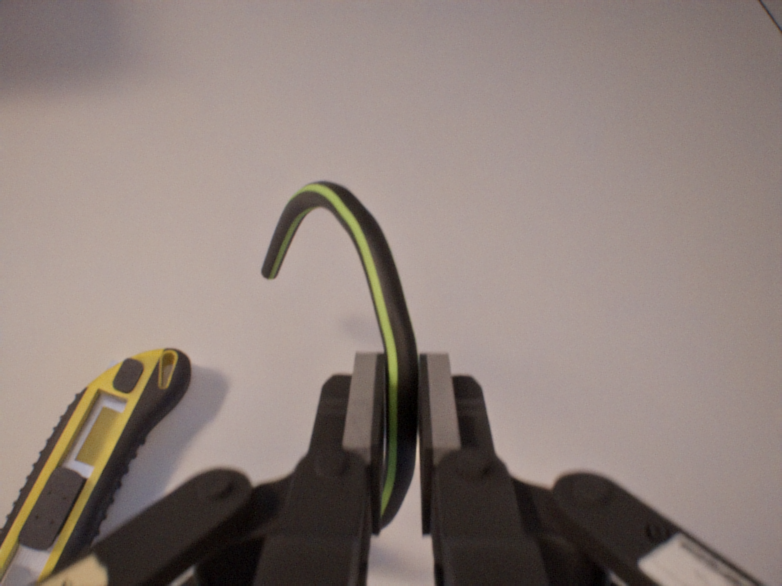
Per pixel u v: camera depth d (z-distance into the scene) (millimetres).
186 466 266
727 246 416
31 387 260
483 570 79
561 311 355
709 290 395
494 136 395
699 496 332
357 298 321
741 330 389
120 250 295
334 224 335
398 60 398
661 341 367
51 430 256
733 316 392
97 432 251
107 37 342
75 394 248
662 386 354
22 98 312
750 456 352
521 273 357
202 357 286
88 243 292
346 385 137
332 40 389
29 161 300
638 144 431
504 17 445
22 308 272
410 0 424
